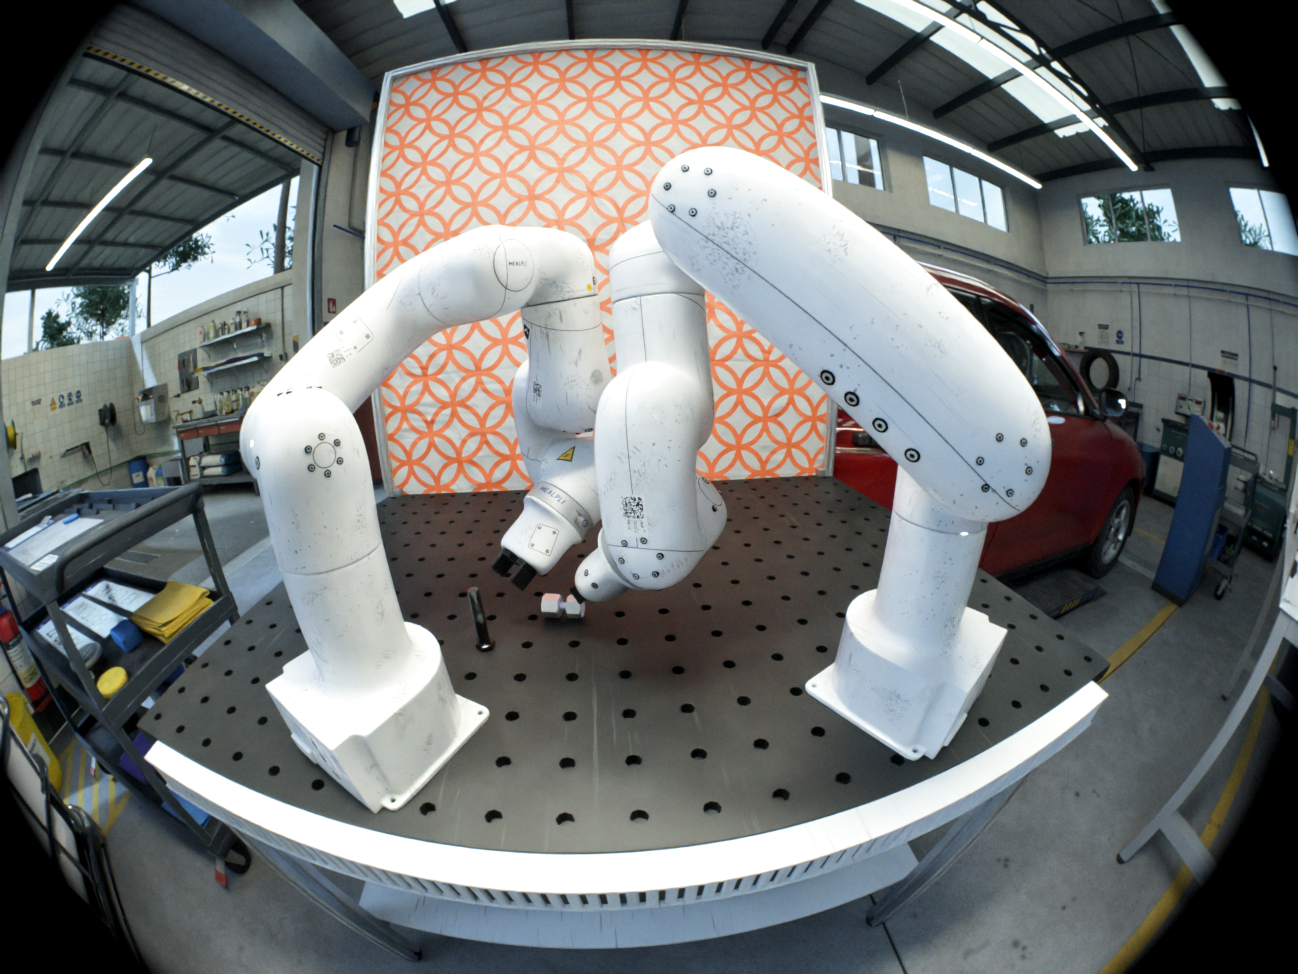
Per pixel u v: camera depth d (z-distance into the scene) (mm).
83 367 2260
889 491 1133
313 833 173
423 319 351
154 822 352
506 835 211
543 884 179
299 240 2621
